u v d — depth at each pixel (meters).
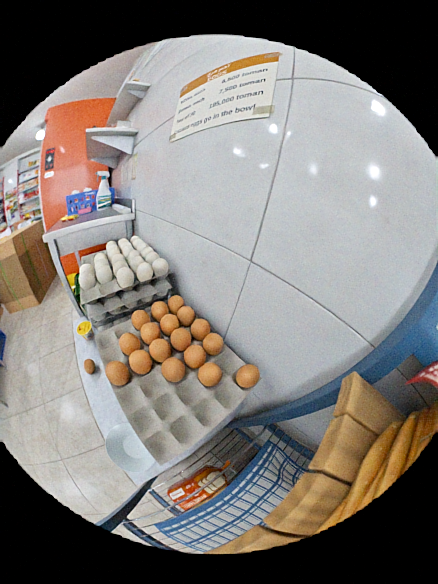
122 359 0.240
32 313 0.768
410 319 0.056
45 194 0.509
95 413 0.256
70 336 0.805
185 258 0.370
